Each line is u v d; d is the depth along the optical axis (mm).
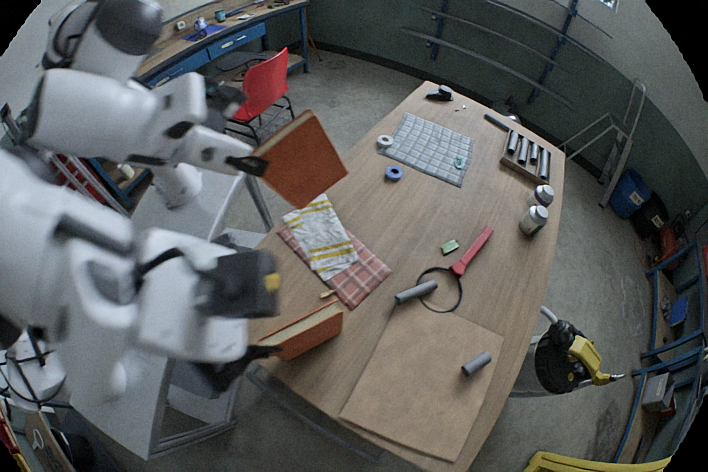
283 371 566
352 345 597
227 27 1507
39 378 267
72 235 91
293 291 655
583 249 1654
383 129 941
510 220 765
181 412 1148
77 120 141
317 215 751
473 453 468
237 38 1643
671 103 786
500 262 697
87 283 83
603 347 1284
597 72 1311
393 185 813
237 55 1577
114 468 812
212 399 1078
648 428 733
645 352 1150
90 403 79
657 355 1015
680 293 1178
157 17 173
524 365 868
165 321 152
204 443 1080
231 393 1109
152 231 164
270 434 1136
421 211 770
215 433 899
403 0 1926
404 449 484
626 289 1481
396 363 574
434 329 610
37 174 120
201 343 174
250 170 352
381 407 527
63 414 968
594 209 1857
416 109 1014
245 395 1226
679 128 849
